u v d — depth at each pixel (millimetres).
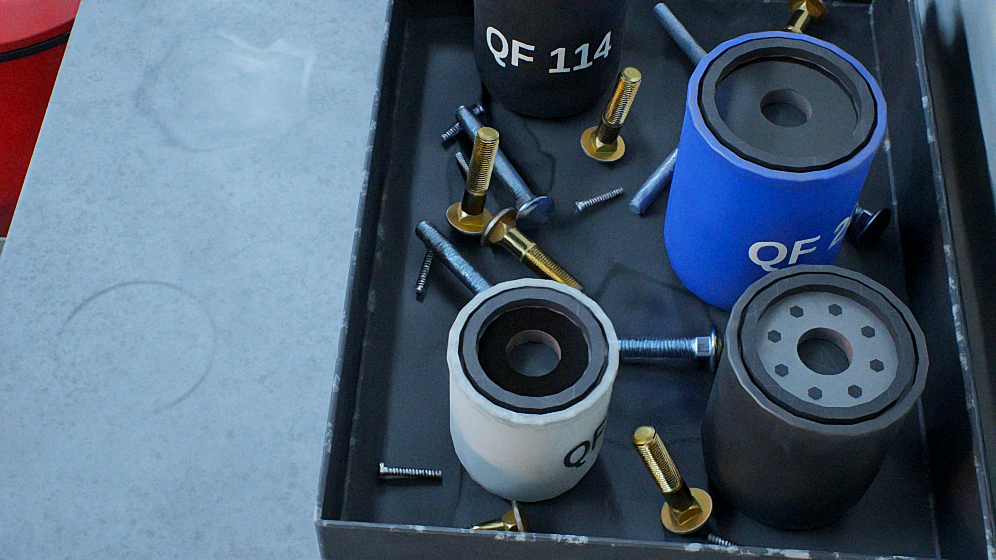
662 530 616
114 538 611
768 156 590
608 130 714
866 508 625
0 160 1132
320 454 636
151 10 787
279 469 631
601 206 715
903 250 702
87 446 635
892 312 566
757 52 626
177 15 786
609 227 708
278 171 726
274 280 688
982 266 717
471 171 678
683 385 657
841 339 568
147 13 786
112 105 748
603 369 571
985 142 724
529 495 604
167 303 679
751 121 606
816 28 789
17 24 1035
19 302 677
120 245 697
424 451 635
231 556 608
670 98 757
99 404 647
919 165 683
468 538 553
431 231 682
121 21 782
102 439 637
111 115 744
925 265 663
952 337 615
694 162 616
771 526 619
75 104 748
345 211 713
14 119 1098
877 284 575
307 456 635
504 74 719
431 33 779
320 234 704
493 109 749
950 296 622
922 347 558
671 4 796
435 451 635
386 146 722
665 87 761
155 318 674
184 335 669
